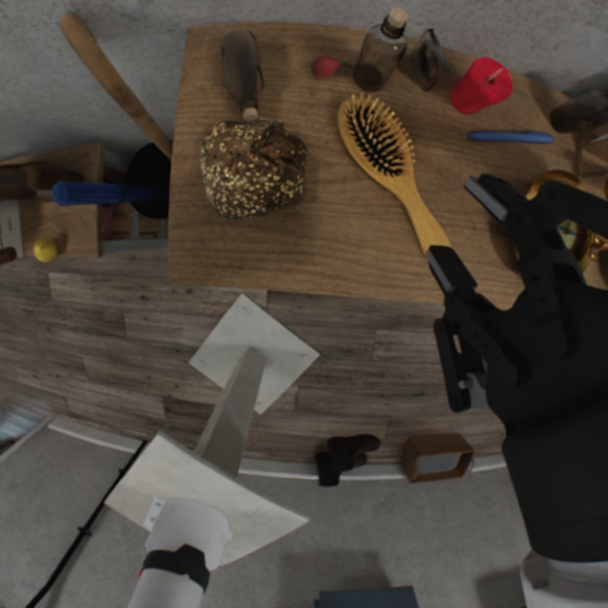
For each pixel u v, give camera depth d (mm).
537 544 54
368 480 1256
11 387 1339
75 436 1279
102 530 798
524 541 768
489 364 106
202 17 211
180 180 270
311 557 839
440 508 1044
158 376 1241
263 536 446
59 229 602
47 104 343
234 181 233
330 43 226
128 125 508
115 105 404
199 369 1207
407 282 292
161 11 193
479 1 143
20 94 284
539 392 84
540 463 60
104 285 1130
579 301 69
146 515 449
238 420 720
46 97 319
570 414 56
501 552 750
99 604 514
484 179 115
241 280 297
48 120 407
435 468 1209
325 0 186
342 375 1207
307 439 1309
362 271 290
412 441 1261
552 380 79
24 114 354
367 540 913
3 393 1362
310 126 253
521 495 67
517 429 92
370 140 240
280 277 295
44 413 1371
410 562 792
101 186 442
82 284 1132
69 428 1311
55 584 518
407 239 280
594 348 63
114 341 1202
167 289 1127
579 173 239
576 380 68
